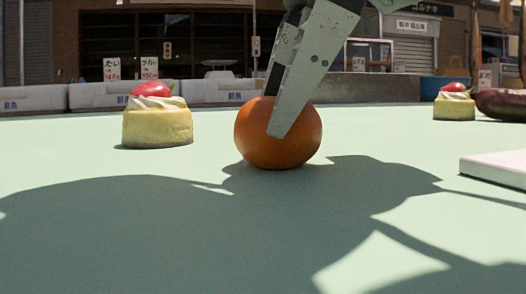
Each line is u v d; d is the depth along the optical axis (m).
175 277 0.115
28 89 1.169
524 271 0.105
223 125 0.602
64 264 0.120
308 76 0.227
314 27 0.215
